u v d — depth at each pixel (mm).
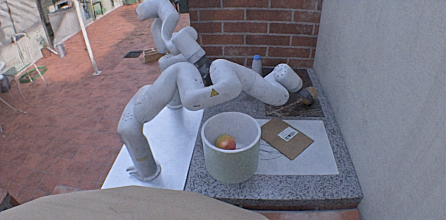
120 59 3641
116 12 6418
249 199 733
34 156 1954
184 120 1303
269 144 917
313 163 831
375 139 665
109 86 2971
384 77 622
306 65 1434
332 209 745
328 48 1140
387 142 594
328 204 730
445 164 353
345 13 899
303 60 1417
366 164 711
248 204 755
